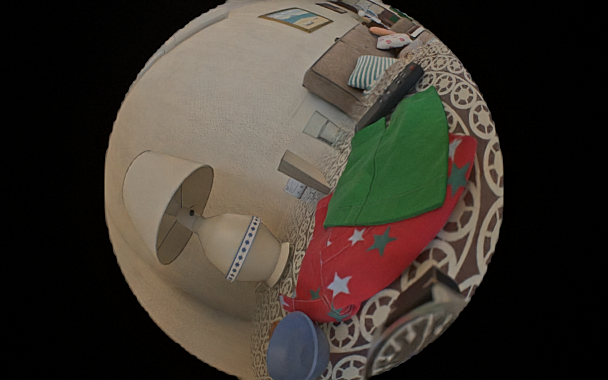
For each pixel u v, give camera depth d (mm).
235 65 771
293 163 325
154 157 261
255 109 750
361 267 124
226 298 526
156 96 565
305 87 808
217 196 612
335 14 1631
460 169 76
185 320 286
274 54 889
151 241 205
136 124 500
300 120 820
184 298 413
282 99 816
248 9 1018
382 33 1126
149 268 402
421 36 680
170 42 498
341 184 272
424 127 139
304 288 181
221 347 258
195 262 521
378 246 123
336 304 117
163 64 591
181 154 587
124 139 454
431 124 131
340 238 177
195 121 635
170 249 331
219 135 664
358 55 876
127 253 318
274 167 719
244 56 808
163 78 590
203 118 651
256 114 746
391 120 214
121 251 272
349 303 109
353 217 177
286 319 149
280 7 1205
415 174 127
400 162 152
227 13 790
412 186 123
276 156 734
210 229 301
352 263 134
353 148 304
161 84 582
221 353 225
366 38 1080
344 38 933
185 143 602
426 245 89
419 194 109
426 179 110
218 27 810
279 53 905
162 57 584
